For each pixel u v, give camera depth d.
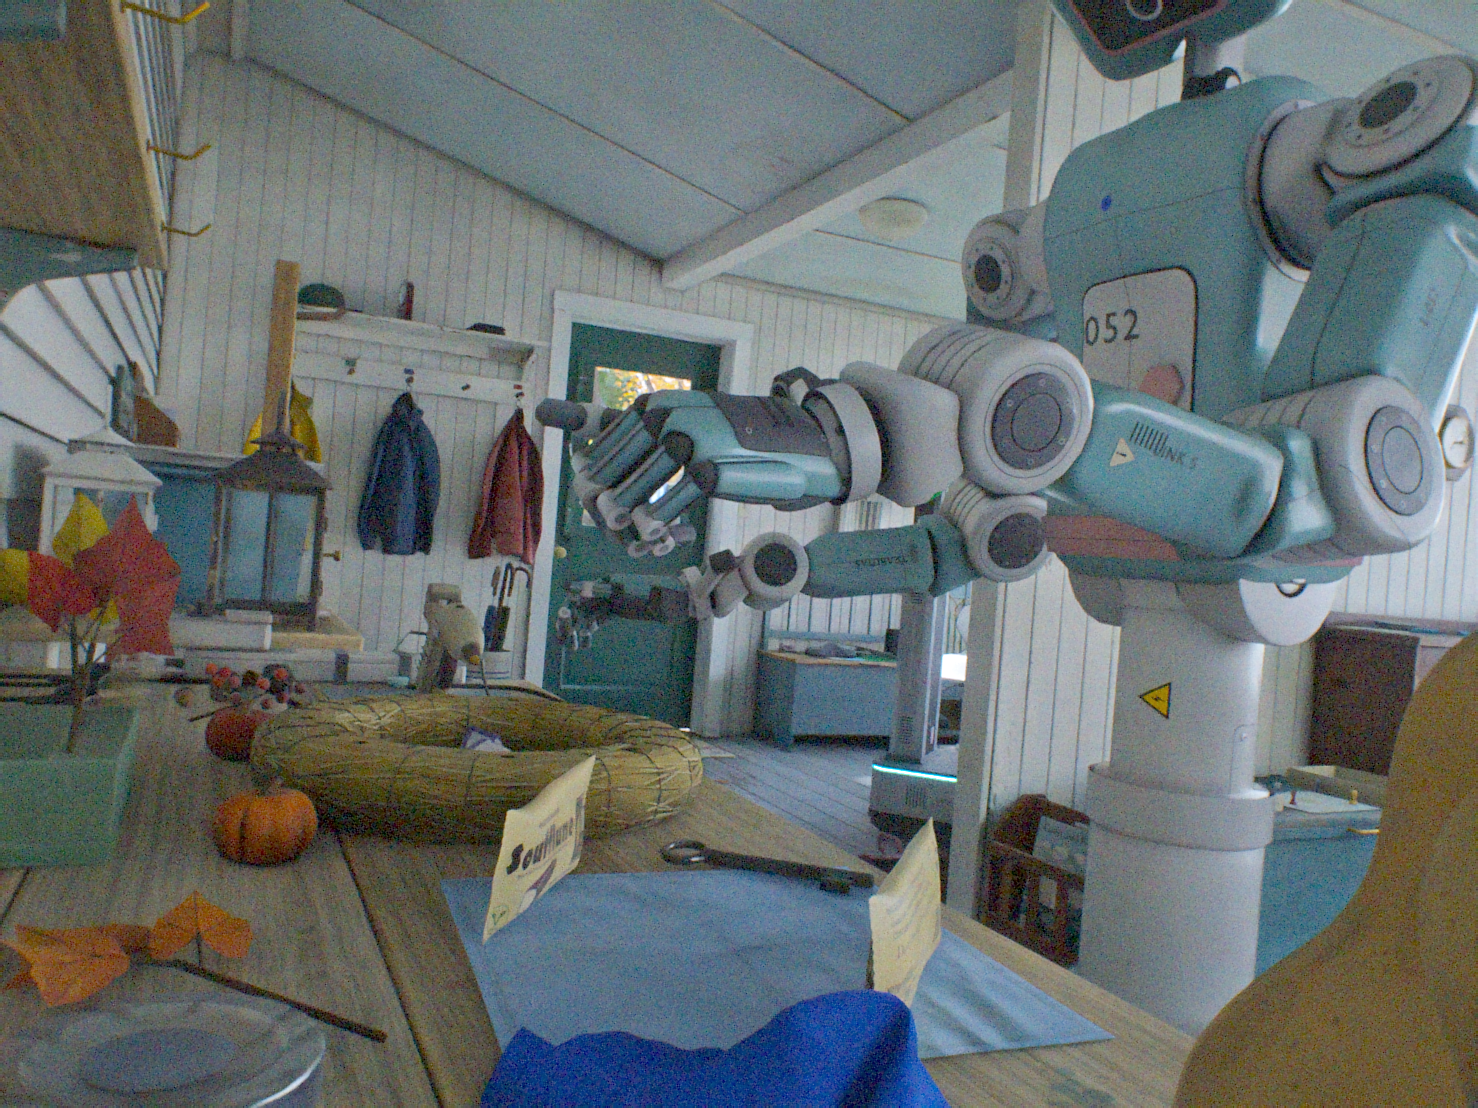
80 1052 0.272
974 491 0.944
